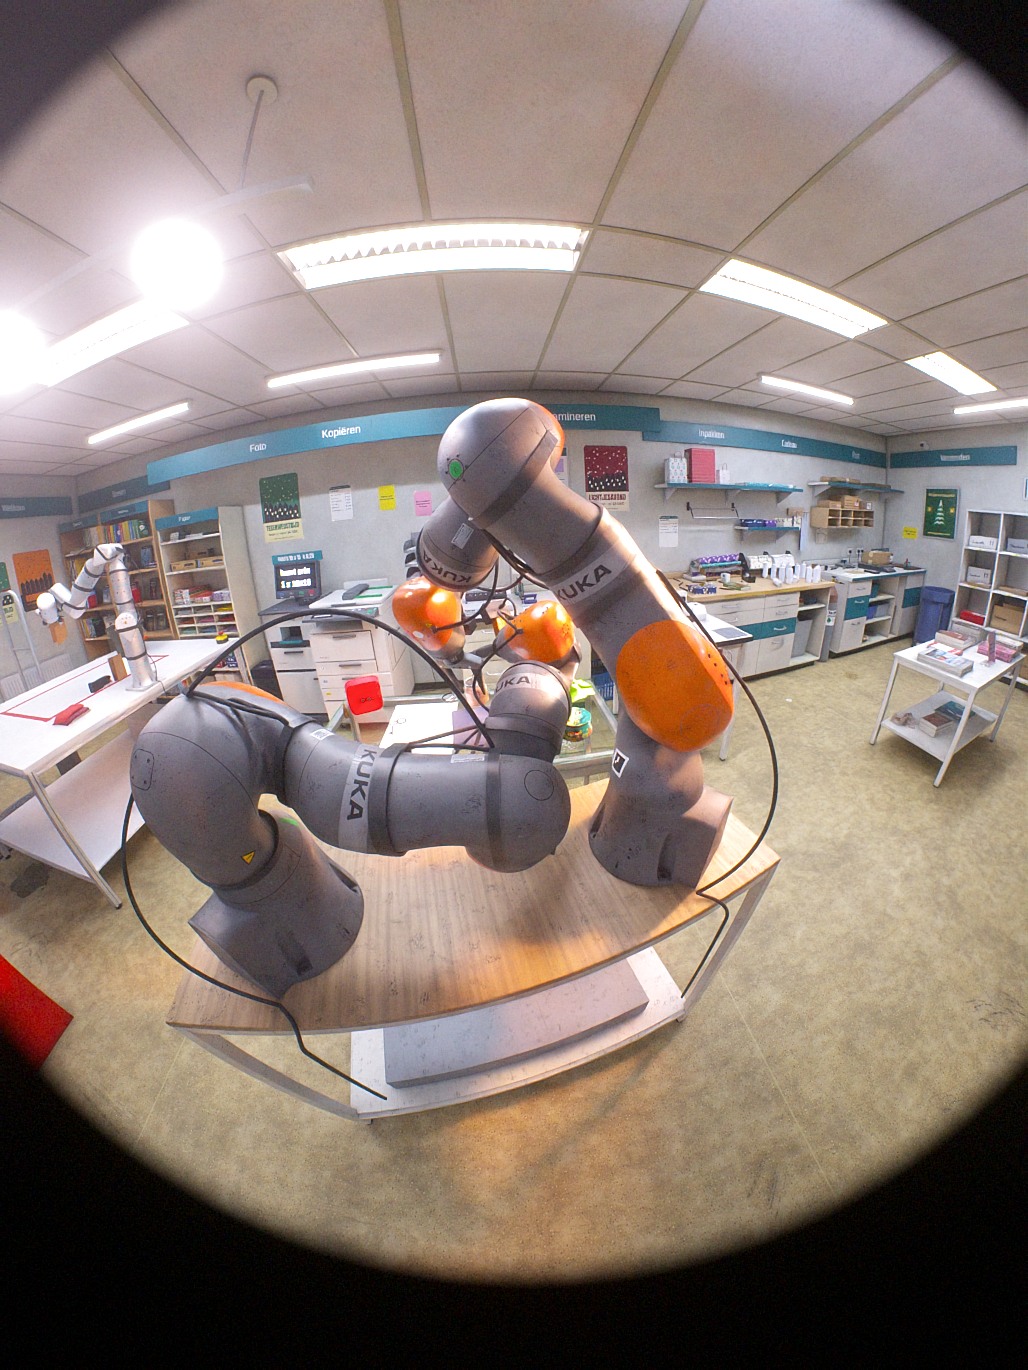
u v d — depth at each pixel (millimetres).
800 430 3169
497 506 386
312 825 317
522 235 1017
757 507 3293
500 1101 507
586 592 437
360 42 264
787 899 1027
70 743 831
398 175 649
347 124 450
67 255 412
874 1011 497
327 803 319
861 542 3590
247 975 268
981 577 2204
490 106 468
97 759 1454
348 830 318
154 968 637
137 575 2621
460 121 503
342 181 624
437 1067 502
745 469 3189
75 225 350
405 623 669
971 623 2252
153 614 2651
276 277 958
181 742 267
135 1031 401
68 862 743
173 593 2468
